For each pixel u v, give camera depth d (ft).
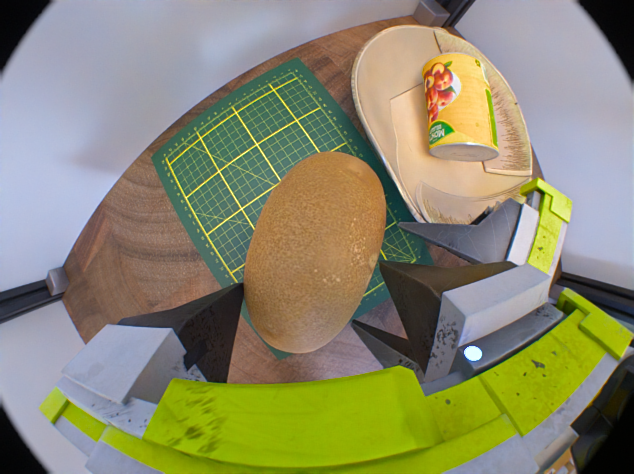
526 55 0.406
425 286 0.188
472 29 0.550
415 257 0.728
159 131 0.642
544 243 0.239
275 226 0.296
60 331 0.606
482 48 0.594
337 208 0.293
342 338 0.759
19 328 0.320
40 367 0.351
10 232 0.241
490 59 0.605
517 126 0.515
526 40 0.348
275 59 0.648
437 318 0.166
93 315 0.727
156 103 0.508
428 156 0.687
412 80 0.625
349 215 0.295
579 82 0.242
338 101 0.675
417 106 0.667
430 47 0.517
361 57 0.460
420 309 0.203
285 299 0.280
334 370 0.774
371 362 0.775
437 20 0.560
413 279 0.217
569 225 0.648
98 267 0.704
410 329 0.236
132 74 0.338
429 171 0.688
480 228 0.280
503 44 0.471
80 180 0.476
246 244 0.707
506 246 0.253
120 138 0.508
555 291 0.749
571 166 0.507
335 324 0.304
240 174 0.683
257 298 0.301
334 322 0.300
